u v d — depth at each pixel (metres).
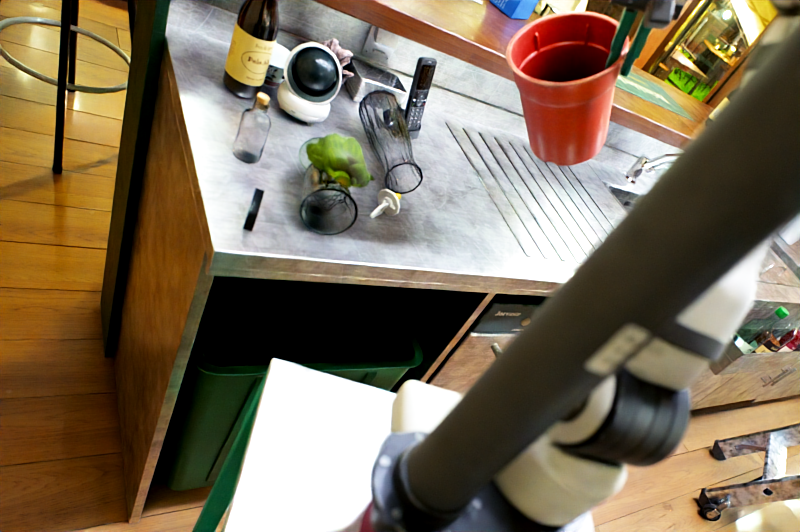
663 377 0.356
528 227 1.126
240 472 0.530
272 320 1.553
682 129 1.678
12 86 1.858
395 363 1.113
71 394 1.333
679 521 2.205
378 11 0.994
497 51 1.167
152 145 0.990
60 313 1.447
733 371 1.834
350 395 0.646
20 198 1.603
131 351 1.192
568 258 1.136
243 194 0.749
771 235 0.215
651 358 0.346
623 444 0.361
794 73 0.182
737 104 0.199
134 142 1.027
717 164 0.202
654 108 1.662
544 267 1.058
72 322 1.448
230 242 0.681
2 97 1.807
